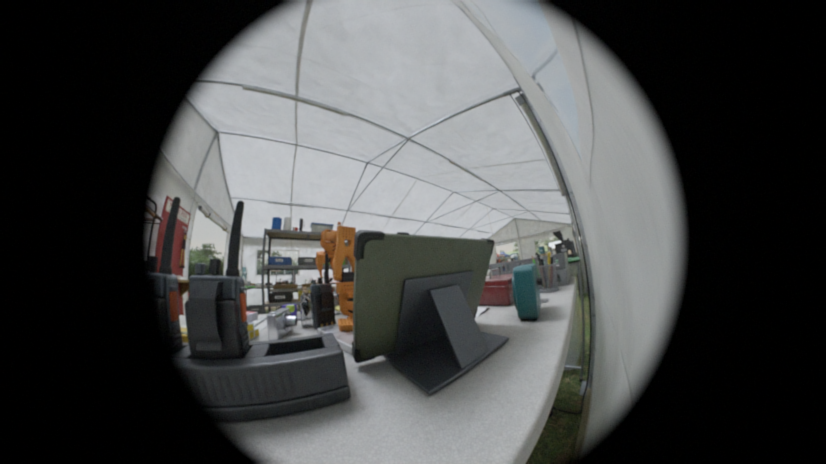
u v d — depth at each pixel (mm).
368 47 787
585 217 508
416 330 233
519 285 301
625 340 123
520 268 307
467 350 187
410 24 609
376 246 176
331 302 393
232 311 102
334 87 1211
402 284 206
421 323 236
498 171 2889
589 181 237
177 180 934
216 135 1546
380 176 3942
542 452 324
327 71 991
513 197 4632
